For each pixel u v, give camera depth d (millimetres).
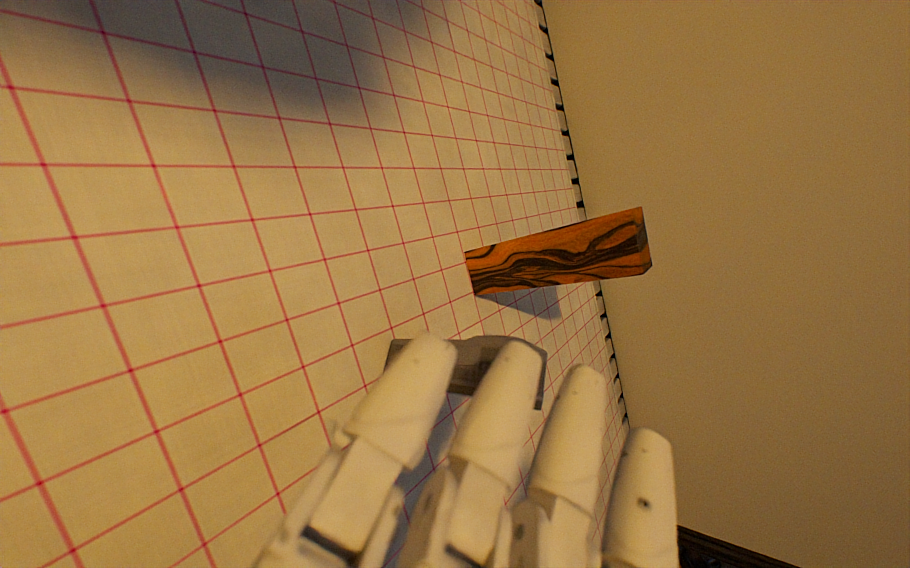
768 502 413
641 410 490
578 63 419
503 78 336
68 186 114
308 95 181
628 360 482
